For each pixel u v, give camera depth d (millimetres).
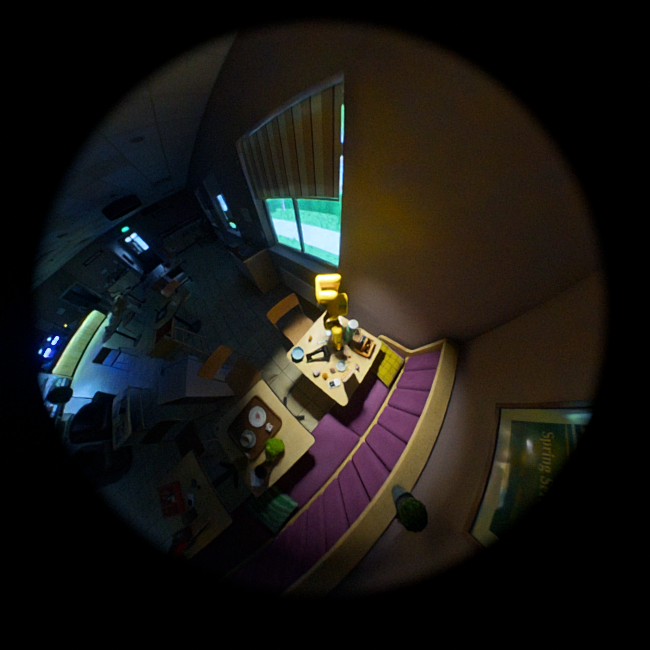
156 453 763
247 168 976
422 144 270
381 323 1356
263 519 393
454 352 702
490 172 186
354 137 387
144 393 1255
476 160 193
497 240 297
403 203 505
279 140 594
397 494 275
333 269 1514
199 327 2127
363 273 1066
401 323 1127
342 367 1004
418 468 359
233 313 2312
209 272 3354
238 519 392
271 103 366
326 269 1524
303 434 723
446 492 197
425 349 978
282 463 595
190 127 641
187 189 3633
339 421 971
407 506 203
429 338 969
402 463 392
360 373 972
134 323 2306
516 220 205
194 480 422
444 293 652
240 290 2696
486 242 338
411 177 394
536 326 237
